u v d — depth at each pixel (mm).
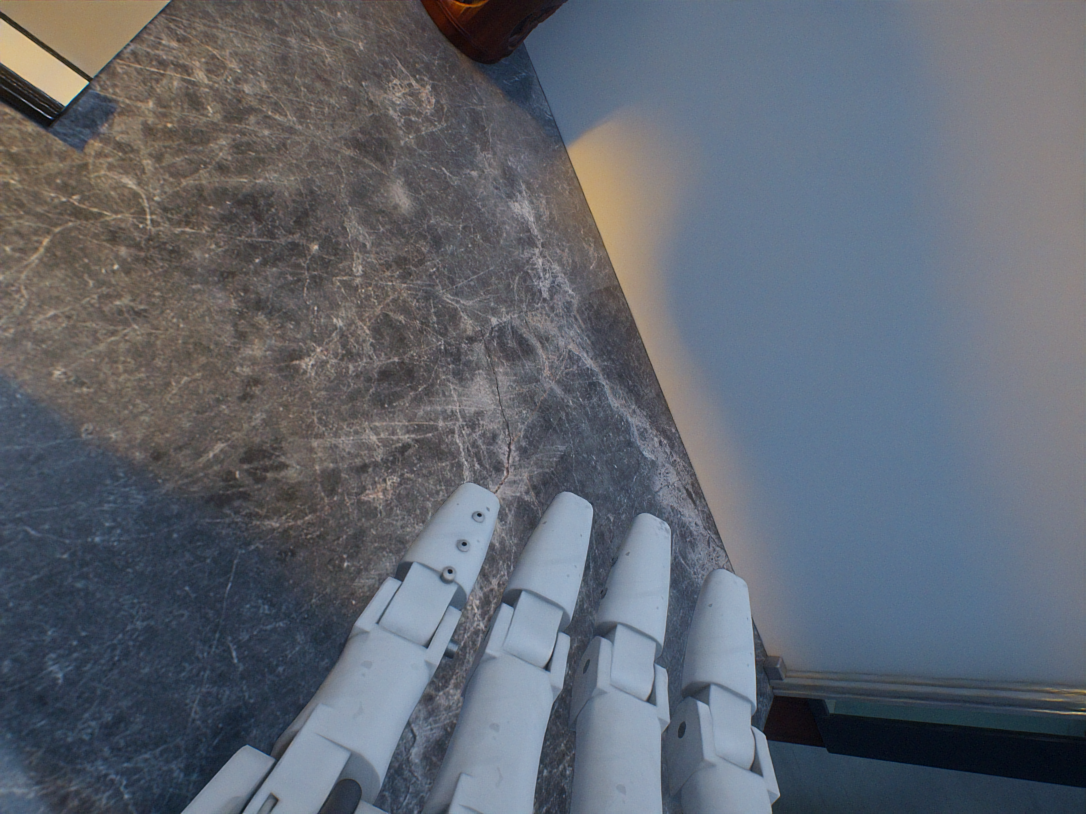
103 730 207
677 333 569
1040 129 377
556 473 437
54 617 204
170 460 243
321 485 292
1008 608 490
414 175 396
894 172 428
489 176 461
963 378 450
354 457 310
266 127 316
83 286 234
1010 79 377
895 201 434
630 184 543
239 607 250
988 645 509
